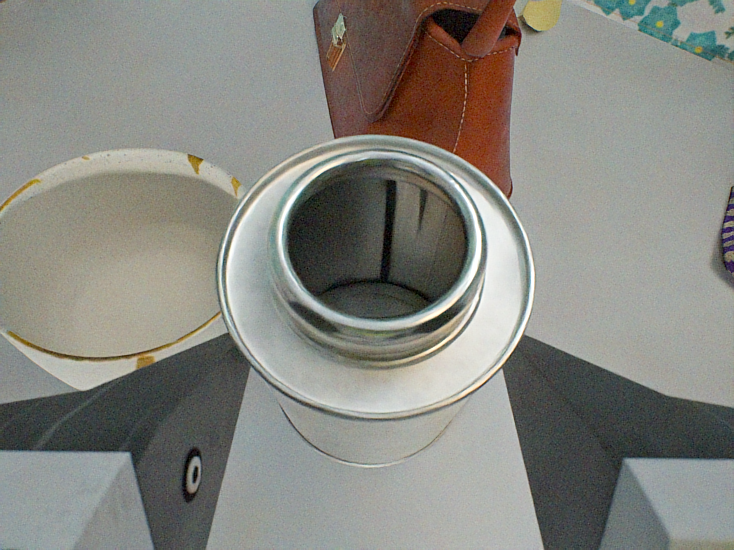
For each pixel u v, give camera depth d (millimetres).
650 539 56
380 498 232
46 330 230
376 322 92
